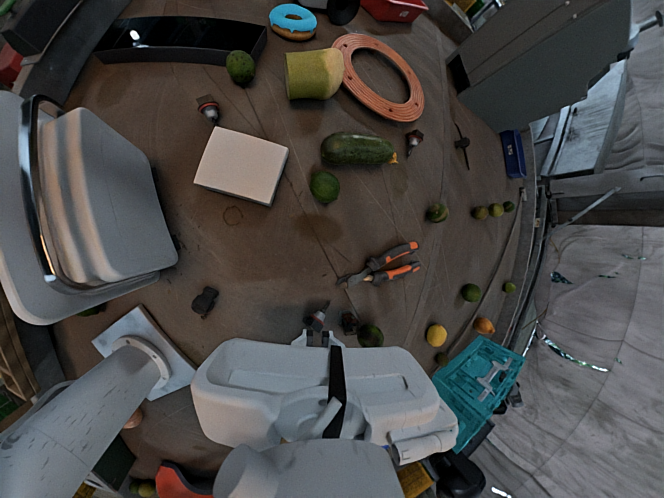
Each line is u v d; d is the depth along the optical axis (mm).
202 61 133
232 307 203
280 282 219
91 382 68
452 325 384
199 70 139
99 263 62
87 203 55
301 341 148
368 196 243
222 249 191
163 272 169
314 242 227
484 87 226
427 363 373
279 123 189
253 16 137
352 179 232
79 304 53
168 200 161
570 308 759
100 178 66
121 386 92
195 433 198
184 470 192
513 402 751
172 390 172
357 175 233
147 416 164
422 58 248
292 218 213
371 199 245
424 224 289
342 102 210
